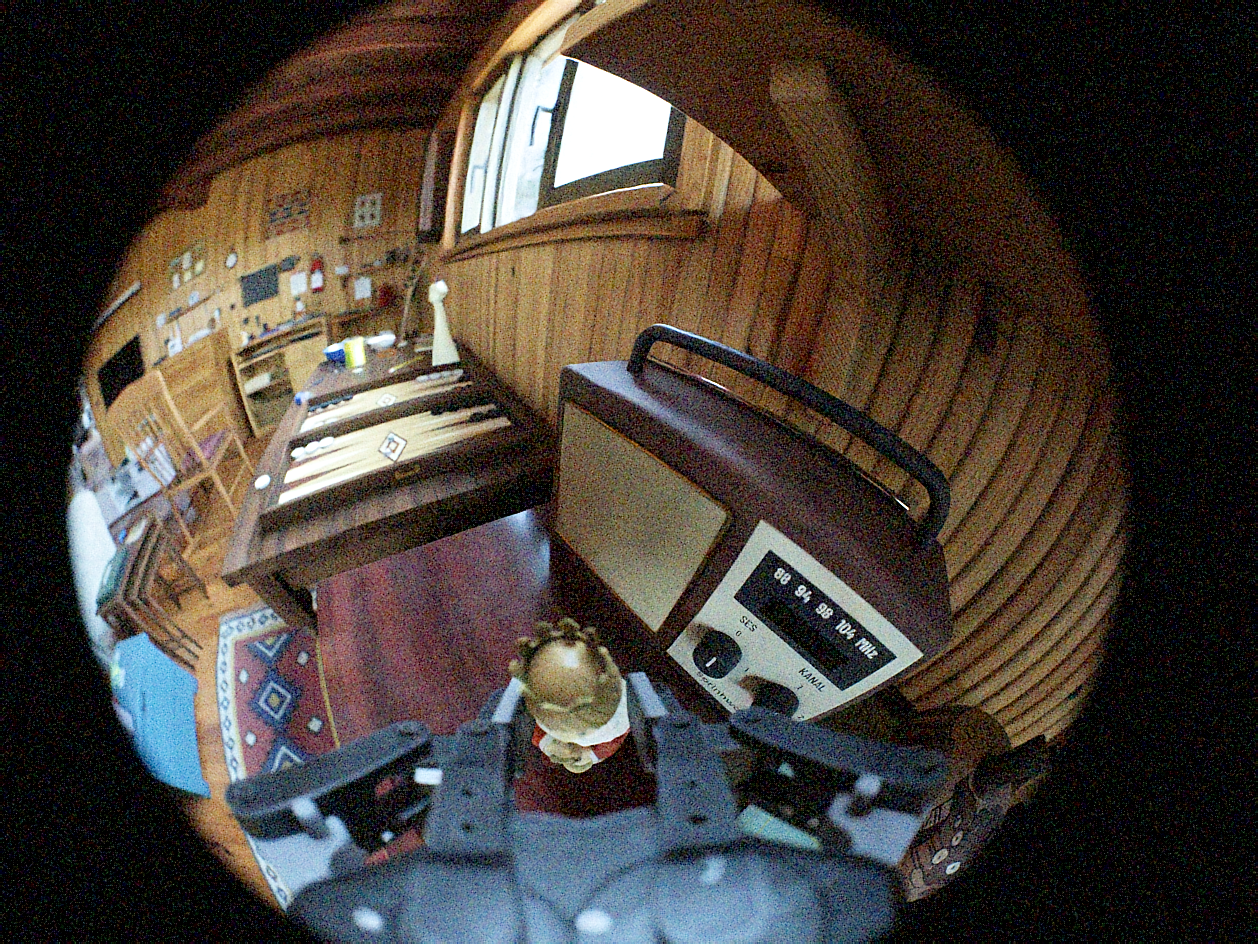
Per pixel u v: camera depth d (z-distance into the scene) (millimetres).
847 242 83
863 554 85
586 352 463
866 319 130
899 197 54
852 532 93
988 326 65
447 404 590
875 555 83
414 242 1670
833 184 55
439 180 875
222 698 306
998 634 77
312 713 504
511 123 507
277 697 471
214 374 957
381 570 223
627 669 198
